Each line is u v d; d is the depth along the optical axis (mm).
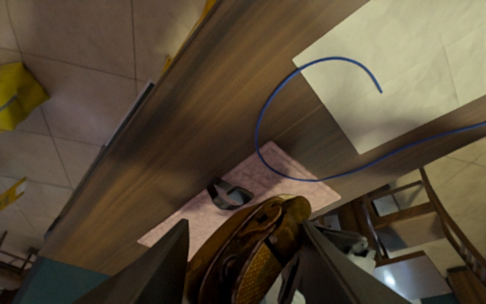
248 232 87
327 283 63
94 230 494
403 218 1542
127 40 1214
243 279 68
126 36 1201
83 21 1153
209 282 79
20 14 1128
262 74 251
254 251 74
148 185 385
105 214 449
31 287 556
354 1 203
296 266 255
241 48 233
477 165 1803
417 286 1540
